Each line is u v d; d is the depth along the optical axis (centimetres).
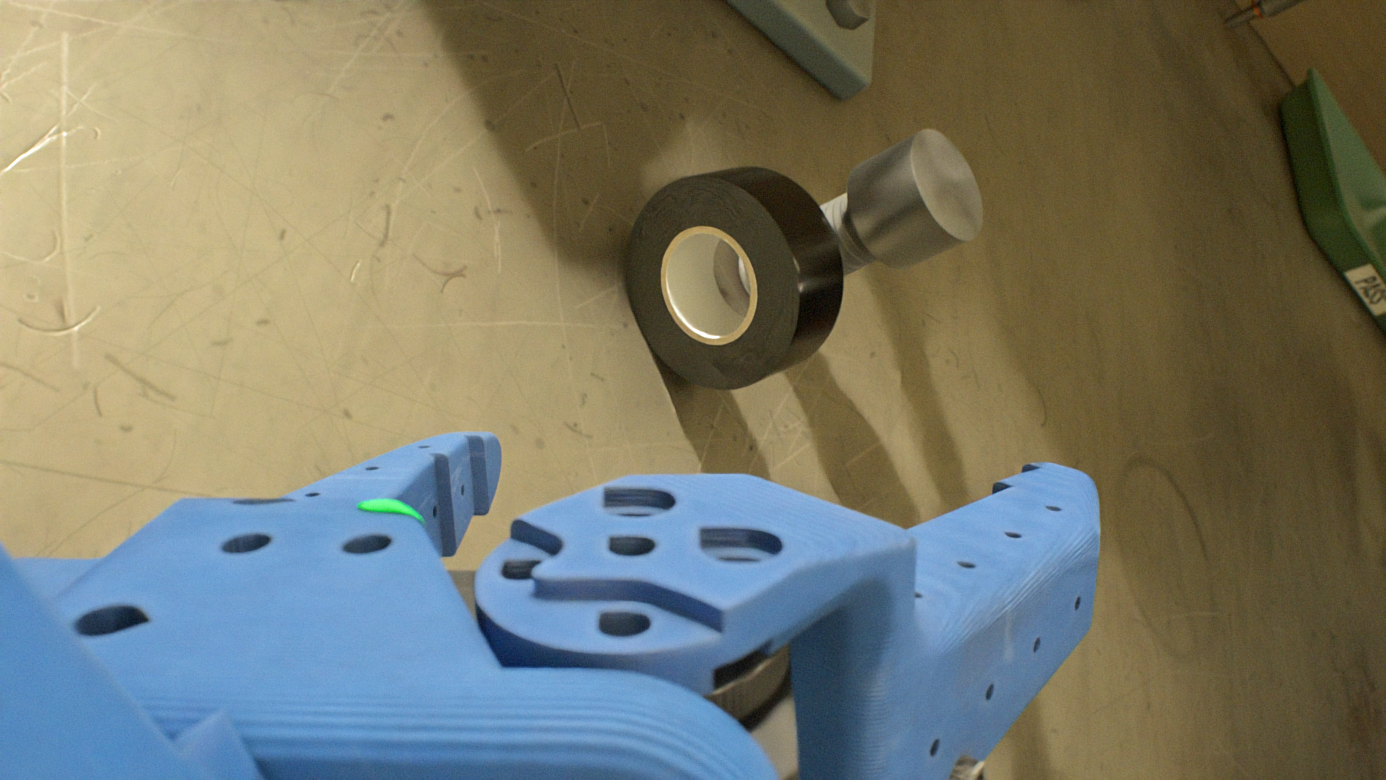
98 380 17.8
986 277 40.7
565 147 27.1
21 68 18.3
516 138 26.0
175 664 5.5
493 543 22.3
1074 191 49.0
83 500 17.1
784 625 6.5
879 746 7.9
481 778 5.2
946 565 9.7
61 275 17.9
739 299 30.2
